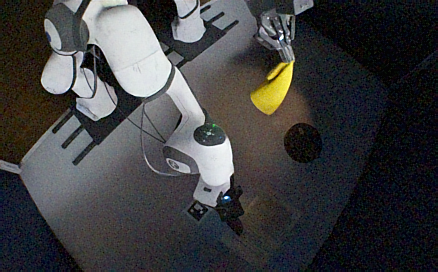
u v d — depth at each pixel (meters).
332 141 0.899
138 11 0.324
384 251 0.420
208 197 0.493
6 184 0.608
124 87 0.375
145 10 2.207
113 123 0.848
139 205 0.758
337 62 1.088
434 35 0.638
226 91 0.962
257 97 0.549
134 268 0.664
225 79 0.986
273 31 0.394
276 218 0.766
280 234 0.742
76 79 0.585
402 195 0.502
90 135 0.822
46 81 0.492
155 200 0.770
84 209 0.730
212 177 0.490
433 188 0.390
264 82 0.551
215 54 1.042
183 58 1.022
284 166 0.846
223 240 0.728
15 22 2.190
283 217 0.768
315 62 1.071
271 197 0.796
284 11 0.324
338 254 0.590
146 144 0.850
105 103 0.811
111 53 0.324
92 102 0.756
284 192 0.806
